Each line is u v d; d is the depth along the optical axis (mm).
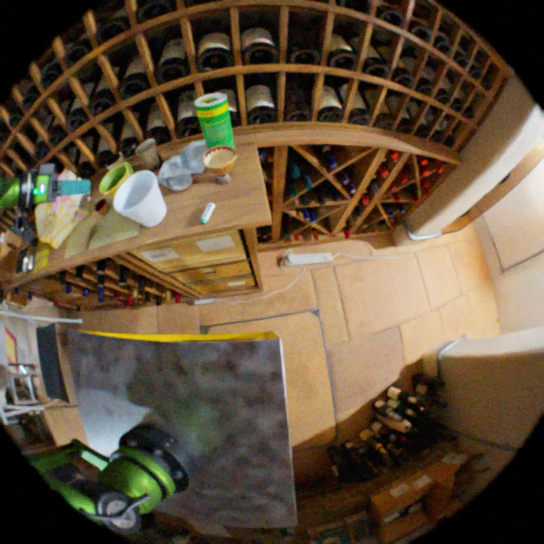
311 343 1111
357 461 634
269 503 187
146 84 260
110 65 166
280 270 1258
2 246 260
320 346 1104
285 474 223
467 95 238
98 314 1138
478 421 349
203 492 193
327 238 1236
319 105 441
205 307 1181
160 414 262
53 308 1120
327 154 629
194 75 283
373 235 1307
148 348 306
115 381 276
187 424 259
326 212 985
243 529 301
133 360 295
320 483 689
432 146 524
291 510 175
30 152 194
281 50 258
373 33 267
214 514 160
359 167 724
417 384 945
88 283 631
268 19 274
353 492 452
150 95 292
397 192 909
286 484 211
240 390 287
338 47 241
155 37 241
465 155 503
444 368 785
